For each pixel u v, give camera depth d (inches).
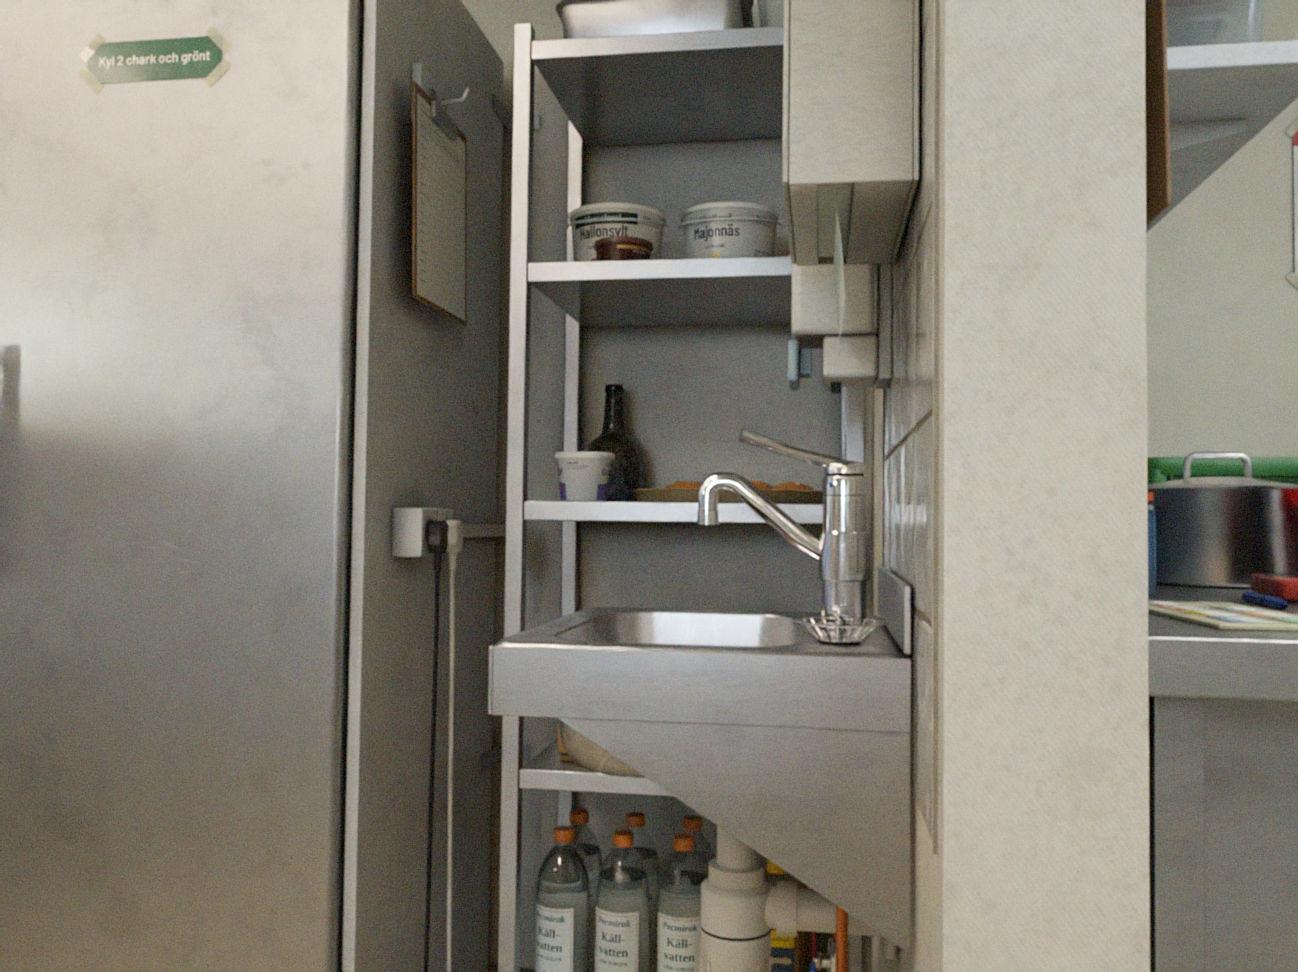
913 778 34.00
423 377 65.36
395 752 61.41
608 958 65.72
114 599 58.22
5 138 60.42
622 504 64.44
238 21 58.40
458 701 72.09
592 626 45.55
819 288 45.63
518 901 65.02
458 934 72.40
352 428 57.55
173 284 58.40
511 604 65.25
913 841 34.70
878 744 34.14
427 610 66.28
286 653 56.51
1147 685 25.02
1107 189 25.60
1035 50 25.99
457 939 72.20
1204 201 74.81
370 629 57.88
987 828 25.46
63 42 60.07
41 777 58.50
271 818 56.28
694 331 80.21
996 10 26.18
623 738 35.45
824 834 34.30
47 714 58.59
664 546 79.93
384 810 59.91
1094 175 25.66
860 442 62.30
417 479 64.49
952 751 25.66
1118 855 24.97
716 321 78.26
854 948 61.23
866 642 37.78
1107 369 25.44
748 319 77.34
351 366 57.38
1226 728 28.74
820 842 34.31
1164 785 27.68
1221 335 74.29
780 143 79.73
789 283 65.57
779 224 72.82
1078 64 25.82
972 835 25.51
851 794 34.21
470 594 74.42
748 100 72.52
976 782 25.54
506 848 64.71
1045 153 25.86
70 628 58.57
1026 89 25.99
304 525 56.63
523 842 80.75
